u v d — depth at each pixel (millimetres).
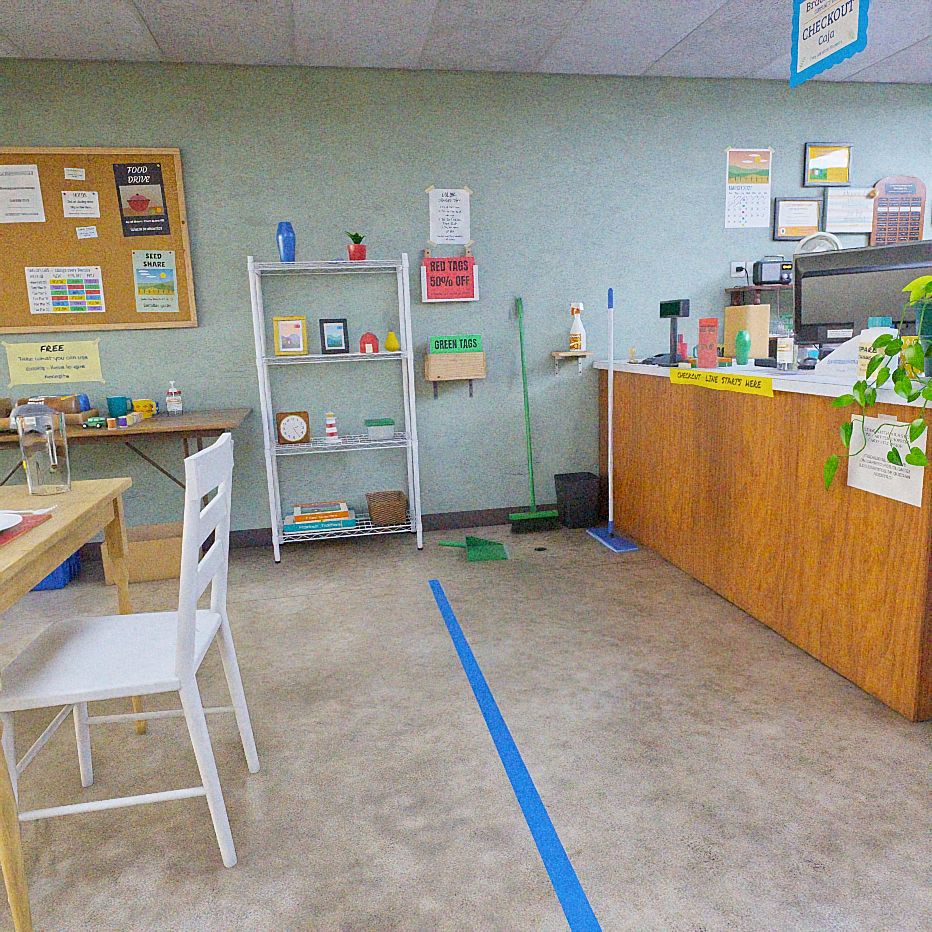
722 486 2880
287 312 3750
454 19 3099
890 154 4249
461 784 1798
